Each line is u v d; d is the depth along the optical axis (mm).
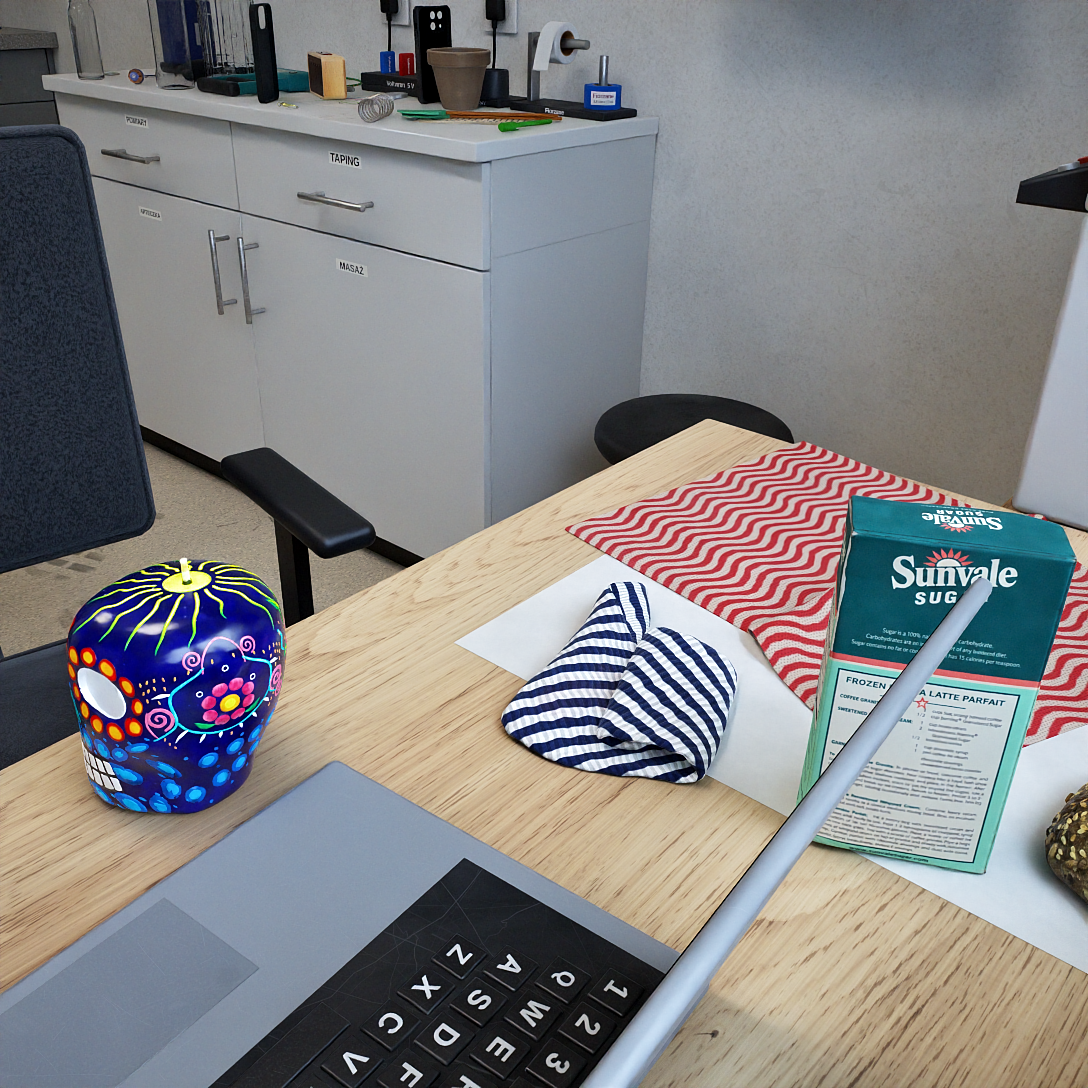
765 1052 436
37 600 2121
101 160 2369
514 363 1877
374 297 1939
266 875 492
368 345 1997
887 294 1801
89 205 1072
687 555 797
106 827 539
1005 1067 432
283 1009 430
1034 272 1639
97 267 1093
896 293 1790
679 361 2122
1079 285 812
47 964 447
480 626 709
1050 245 1612
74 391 1109
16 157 1014
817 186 1814
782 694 649
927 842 517
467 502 1970
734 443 989
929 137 1670
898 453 1888
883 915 500
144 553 2295
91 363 1112
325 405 2148
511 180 1725
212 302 2281
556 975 445
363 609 724
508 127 1731
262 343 2215
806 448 979
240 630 514
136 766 525
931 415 1825
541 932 466
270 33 2010
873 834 522
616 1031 424
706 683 624
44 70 3193
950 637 290
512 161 1713
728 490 896
